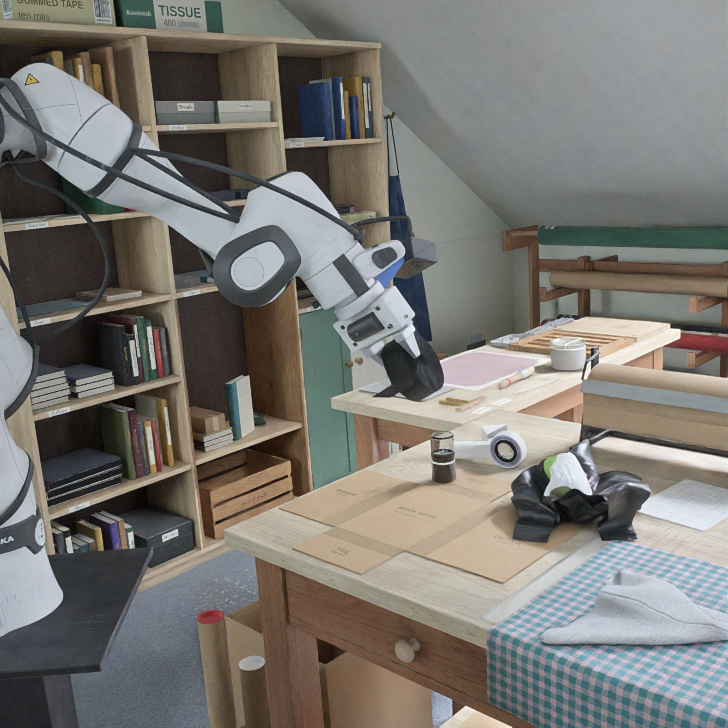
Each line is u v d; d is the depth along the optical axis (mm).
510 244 4679
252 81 3468
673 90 3467
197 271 3576
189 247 3588
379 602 1314
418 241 1220
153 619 3038
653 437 1741
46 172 3110
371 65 3801
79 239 3231
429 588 1300
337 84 3696
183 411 3261
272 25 3781
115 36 2923
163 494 3486
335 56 3929
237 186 3667
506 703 1175
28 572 1214
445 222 4802
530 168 4470
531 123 4054
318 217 1102
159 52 3383
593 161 4195
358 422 2356
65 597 1279
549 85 3717
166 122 3075
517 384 2359
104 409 3196
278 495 3797
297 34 3887
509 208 5005
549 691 1117
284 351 3692
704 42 3143
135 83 3022
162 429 3268
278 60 3811
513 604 1239
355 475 1766
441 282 4838
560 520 1492
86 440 3348
